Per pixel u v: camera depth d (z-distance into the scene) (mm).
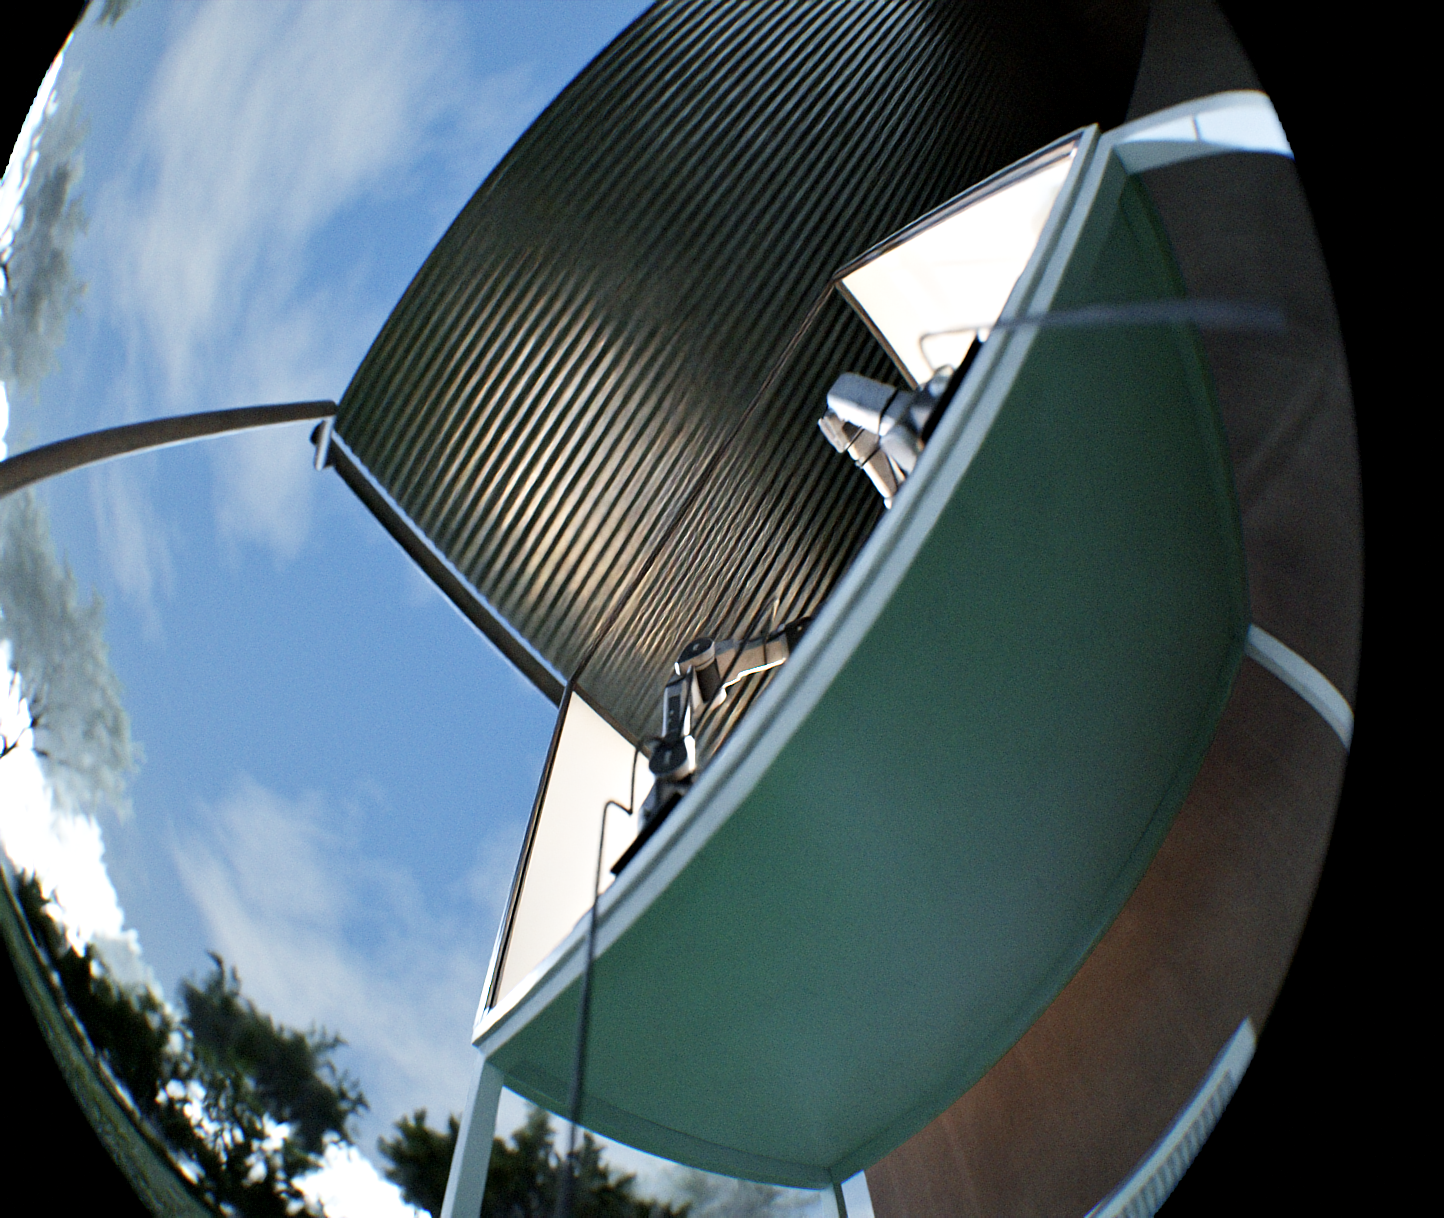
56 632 10045
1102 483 411
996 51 3026
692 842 457
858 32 2785
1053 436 403
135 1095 2191
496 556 2630
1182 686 471
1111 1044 506
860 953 525
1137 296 365
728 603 2831
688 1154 585
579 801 1222
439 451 2556
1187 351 354
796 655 465
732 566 2826
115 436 697
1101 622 444
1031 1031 736
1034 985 583
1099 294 370
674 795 536
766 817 436
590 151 2578
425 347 2507
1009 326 294
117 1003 3350
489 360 2578
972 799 483
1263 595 538
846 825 482
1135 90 1618
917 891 507
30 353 7203
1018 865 511
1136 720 476
